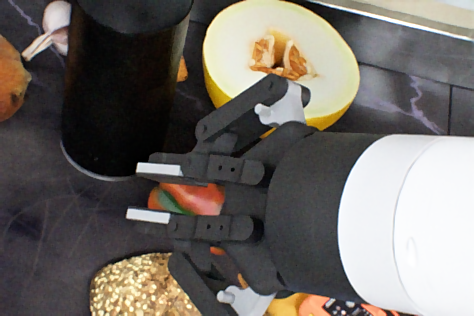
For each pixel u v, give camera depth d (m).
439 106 1.182
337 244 0.459
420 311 0.453
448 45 1.162
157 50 0.919
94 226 1.012
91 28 0.904
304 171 0.480
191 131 1.101
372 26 1.158
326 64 1.071
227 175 0.540
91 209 1.023
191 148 1.088
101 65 0.929
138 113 0.975
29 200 1.017
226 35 1.071
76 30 0.925
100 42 0.910
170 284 0.940
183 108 1.118
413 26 1.150
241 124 0.558
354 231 0.451
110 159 1.021
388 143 0.466
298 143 0.499
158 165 0.588
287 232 0.479
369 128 1.145
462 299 0.424
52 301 0.958
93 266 0.986
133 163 1.033
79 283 0.973
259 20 1.092
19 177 1.031
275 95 0.540
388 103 1.172
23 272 0.970
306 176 0.477
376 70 1.199
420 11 1.157
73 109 0.996
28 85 1.101
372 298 0.465
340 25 1.165
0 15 1.151
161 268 0.956
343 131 1.136
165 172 0.583
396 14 1.154
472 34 1.155
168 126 1.100
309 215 0.469
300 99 0.547
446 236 0.419
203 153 0.571
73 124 1.010
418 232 0.428
